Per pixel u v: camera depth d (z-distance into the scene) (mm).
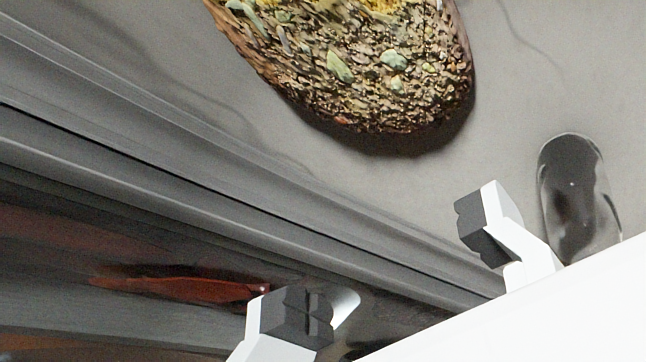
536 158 250
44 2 193
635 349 83
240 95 205
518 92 214
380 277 290
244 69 198
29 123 215
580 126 237
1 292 341
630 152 258
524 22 189
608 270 90
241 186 237
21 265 334
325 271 311
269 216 249
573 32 195
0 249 317
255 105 208
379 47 179
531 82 211
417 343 102
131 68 203
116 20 193
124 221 296
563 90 217
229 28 181
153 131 218
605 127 240
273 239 246
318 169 234
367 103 195
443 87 195
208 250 320
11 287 343
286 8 172
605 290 89
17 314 339
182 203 226
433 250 301
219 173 232
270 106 208
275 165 227
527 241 111
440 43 182
